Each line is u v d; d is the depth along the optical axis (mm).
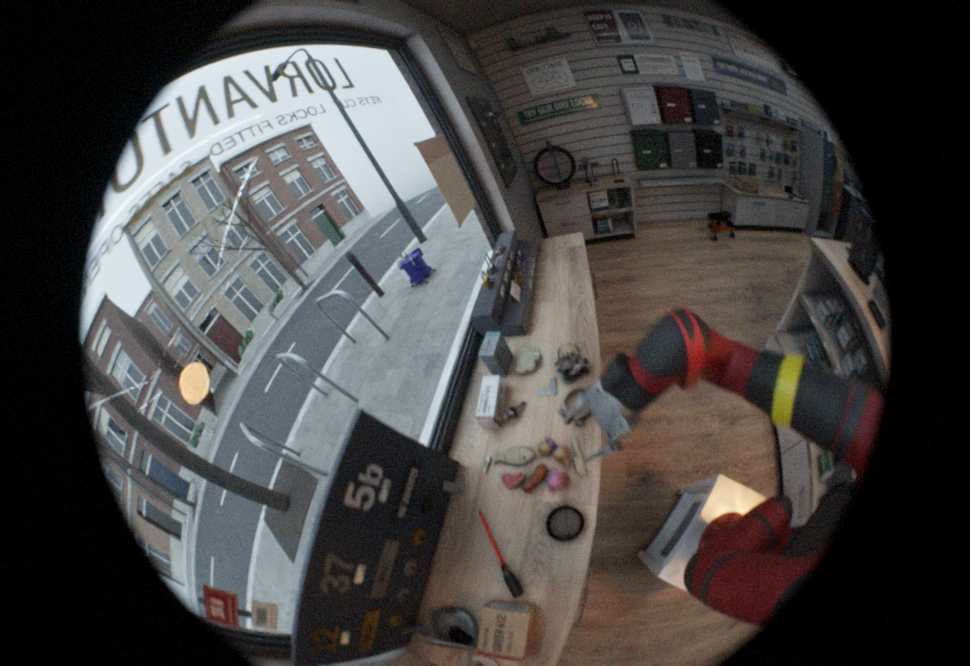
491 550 493
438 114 869
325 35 227
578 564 391
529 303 1053
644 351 302
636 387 318
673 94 928
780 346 595
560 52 1042
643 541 688
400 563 405
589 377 734
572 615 289
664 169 1621
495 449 704
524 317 960
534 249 1286
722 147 1119
